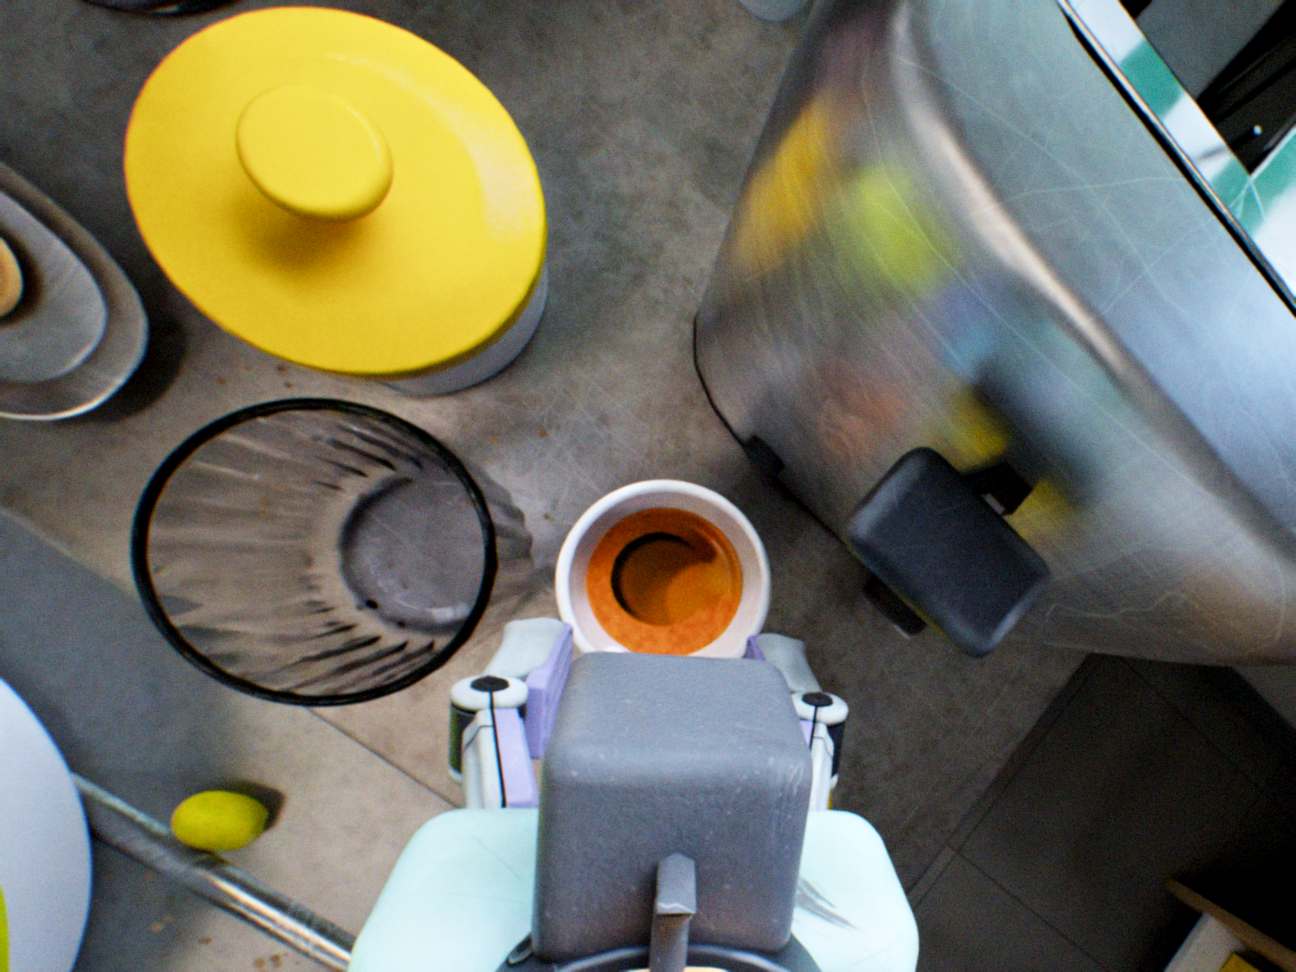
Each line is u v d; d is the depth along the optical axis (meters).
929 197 0.123
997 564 0.153
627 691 0.082
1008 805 1.337
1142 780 1.411
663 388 0.297
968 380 0.144
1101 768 1.386
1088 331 0.126
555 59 0.282
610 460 0.293
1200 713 1.441
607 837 0.072
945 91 0.117
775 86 0.305
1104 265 0.125
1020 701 0.345
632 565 0.271
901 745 0.330
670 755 0.073
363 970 0.076
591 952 0.075
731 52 0.300
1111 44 0.123
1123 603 0.173
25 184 0.235
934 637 0.333
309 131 0.193
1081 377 0.131
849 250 0.140
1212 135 0.129
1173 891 1.409
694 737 0.075
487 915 0.080
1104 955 1.403
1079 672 1.366
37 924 0.262
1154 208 0.127
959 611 0.151
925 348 0.144
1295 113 0.138
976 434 0.156
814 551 0.317
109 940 0.299
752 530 0.262
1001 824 1.335
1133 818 1.409
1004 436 0.150
